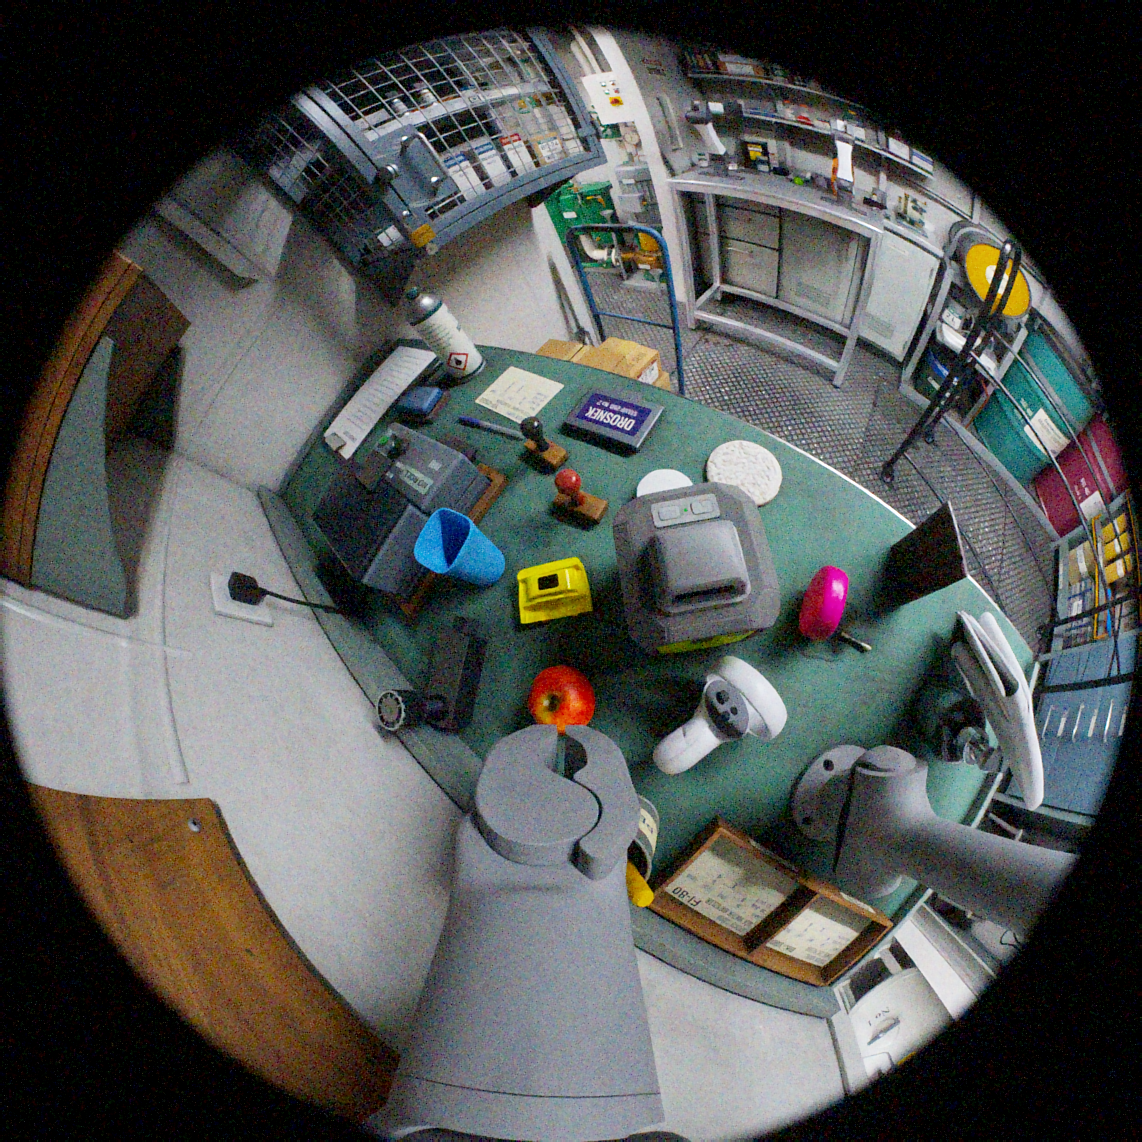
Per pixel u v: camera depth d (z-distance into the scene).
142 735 0.096
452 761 0.339
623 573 0.248
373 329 0.642
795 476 0.341
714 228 1.011
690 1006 0.150
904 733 0.241
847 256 0.710
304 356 0.549
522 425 0.382
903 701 0.250
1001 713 0.104
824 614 0.249
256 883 0.098
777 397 1.288
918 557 0.233
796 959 0.197
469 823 0.113
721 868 0.269
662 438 0.402
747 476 0.350
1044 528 0.583
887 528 0.292
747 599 0.212
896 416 1.068
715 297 1.489
